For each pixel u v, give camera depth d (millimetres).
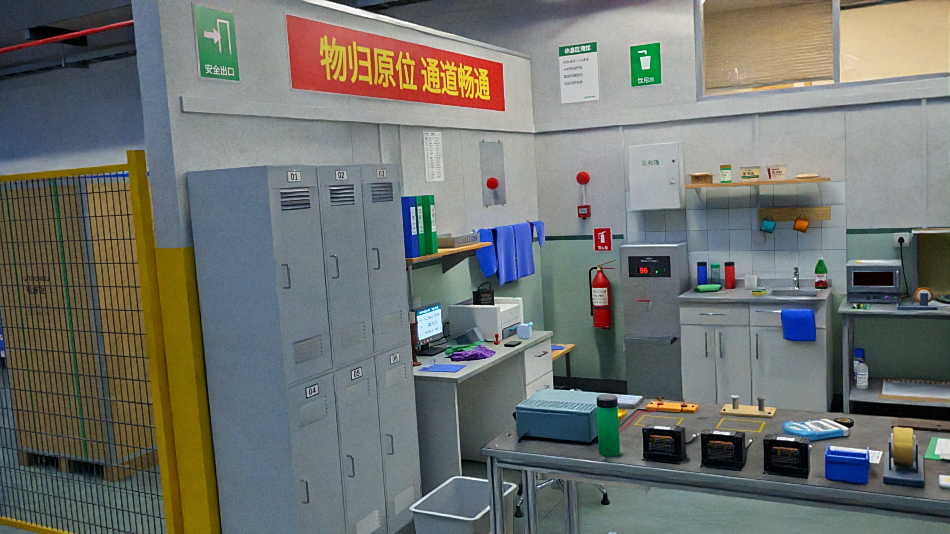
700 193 5692
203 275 3262
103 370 4885
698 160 5722
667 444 2475
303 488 3220
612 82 5942
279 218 3101
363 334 3583
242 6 3536
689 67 5672
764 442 2354
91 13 7497
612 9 5876
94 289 4832
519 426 2794
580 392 2916
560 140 6187
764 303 5150
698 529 3819
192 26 3289
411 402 3920
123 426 5011
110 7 7371
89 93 8603
